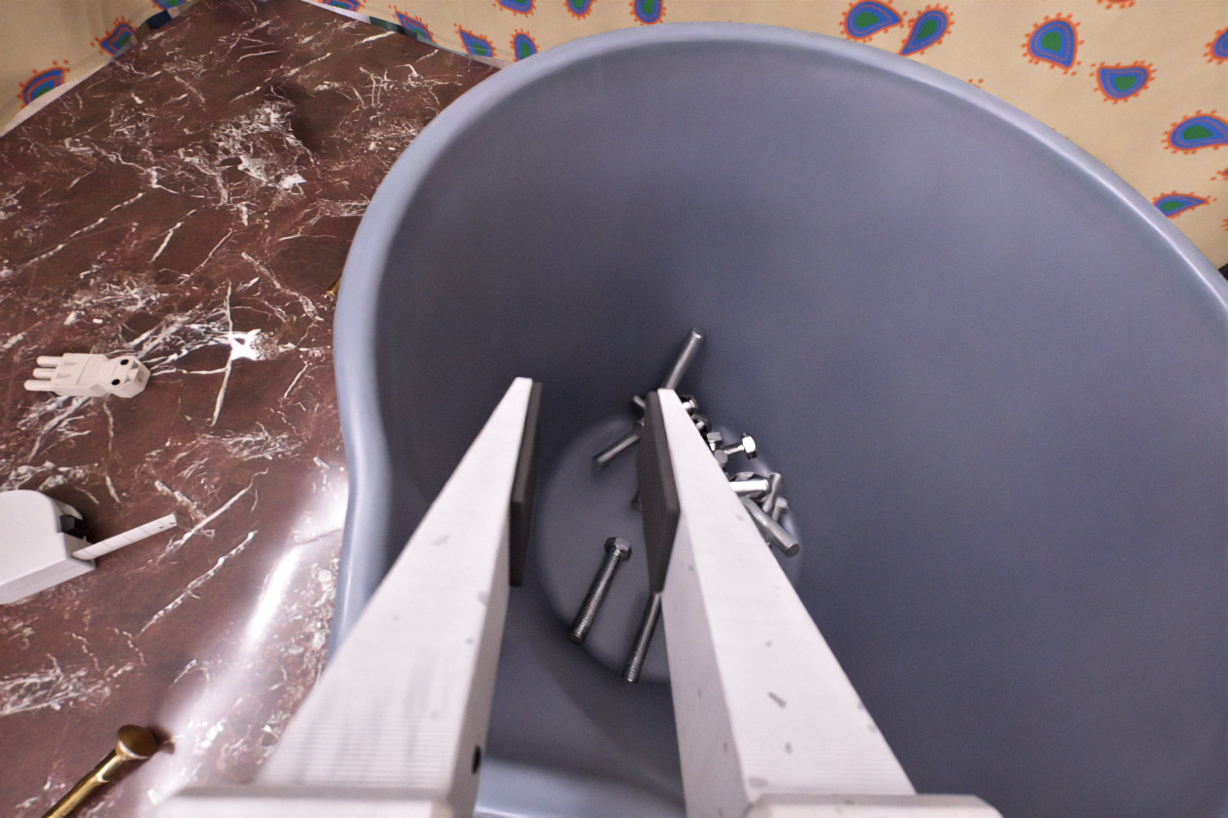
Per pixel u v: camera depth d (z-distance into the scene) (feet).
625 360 1.301
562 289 0.997
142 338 1.399
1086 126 1.694
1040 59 1.595
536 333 1.009
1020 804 0.468
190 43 1.944
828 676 0.177
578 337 1.143
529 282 0.900
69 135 1.673
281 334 1.460
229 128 1.780
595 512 1.333
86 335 1.382
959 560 0.916
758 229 1.046
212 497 1.244
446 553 0.204
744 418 1.426
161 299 1.458
